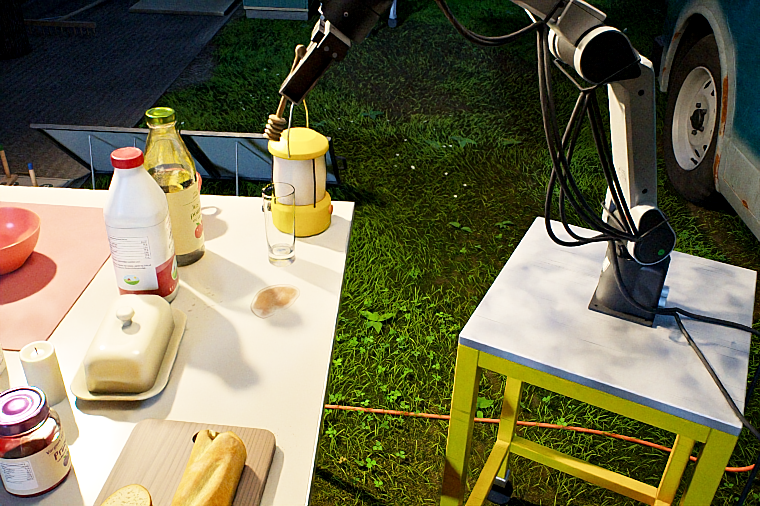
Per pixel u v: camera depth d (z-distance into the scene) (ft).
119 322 3.050
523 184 9.877
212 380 3.051
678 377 2.984
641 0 19.795
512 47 15.488
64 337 3.266
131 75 13.256
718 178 8.156
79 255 3.834
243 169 9.354
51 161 10.052
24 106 11.791
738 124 7.563
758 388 6.416
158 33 15.673
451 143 11.016
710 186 8.722
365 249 8.317
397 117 11.874
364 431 5.859
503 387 6.388
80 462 2.656
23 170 9.787
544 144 11.082
